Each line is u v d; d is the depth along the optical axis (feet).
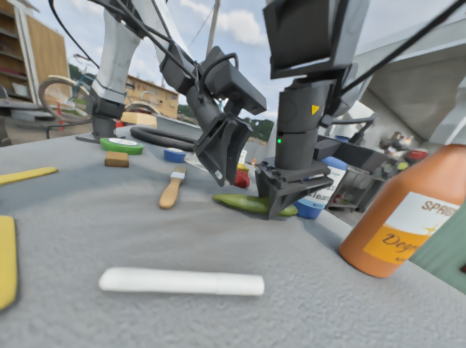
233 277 0.400
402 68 5.769
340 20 0.362
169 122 3.539
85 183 0.712
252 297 0.415
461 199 0.500
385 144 10.485
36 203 0.516
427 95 6.924
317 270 0.590
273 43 0.493
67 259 0.375
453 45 3.658
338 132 0.911
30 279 0.318
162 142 2.006
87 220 0.508
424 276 0.770
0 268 0.307
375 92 7.916
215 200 0.931
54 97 11.656
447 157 0.509
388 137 10.664
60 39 11.222
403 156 12.595
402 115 9.600
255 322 0.359
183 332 0.306
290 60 0.504
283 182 0.627
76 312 0.290
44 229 0.434
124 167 1.021
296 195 0.767
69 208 0.536
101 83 1.284
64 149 1.029
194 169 1.451
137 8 0.939
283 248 0.663
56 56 11.199
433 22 0.298
